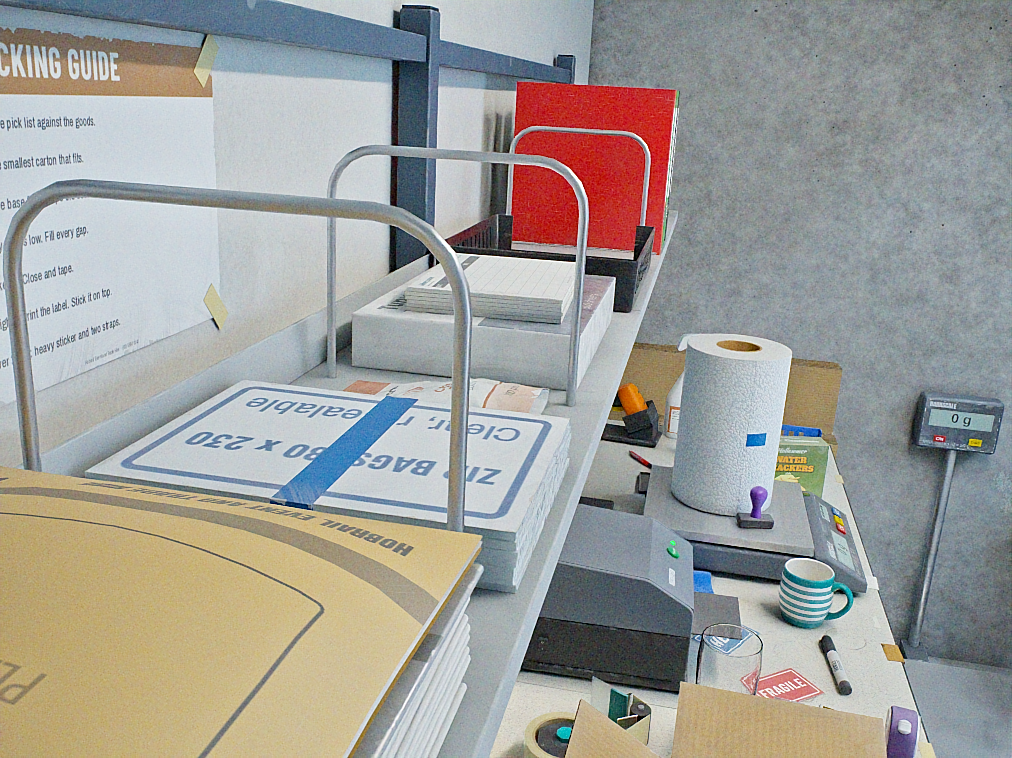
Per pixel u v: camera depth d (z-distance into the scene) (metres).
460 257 1.034
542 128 1.461
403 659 0.314
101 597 0.267
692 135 2.813
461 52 1.264
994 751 2.545
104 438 0.557
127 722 0.229
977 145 2.661
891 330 2.848
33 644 0.244
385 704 0.297
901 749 1.198
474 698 0.403
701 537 1.661
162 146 0.674
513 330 0.826
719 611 1.415
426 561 0.363
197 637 0.265
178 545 0.305
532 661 1.366
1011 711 2.722
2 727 0.217
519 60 1.631
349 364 0.876
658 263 1.519
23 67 0.531
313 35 0.803
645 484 2.063
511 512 0.502
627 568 1.321
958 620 3.052
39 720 0.222
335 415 0.635
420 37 1.086
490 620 0.464
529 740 1.147
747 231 2.856
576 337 0.776
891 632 1.534
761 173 2.802
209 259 0.756
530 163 0.745
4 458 0.553
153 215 0.672
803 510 1.775
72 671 0.238
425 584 0.349
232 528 0.334
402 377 0.845
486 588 0.493
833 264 2.830
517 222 1.626
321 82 0.936
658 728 1.267
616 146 1.558
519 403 0.705
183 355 0.737
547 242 1.625
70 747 0.217
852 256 2.813
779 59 2.706
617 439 2.308
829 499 2.045
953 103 2.645
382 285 1.020
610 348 0.982
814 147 2.751
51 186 0.413
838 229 2.800
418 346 0.849
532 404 0.761
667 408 2.347
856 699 1.353
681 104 2.795
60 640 0.248
